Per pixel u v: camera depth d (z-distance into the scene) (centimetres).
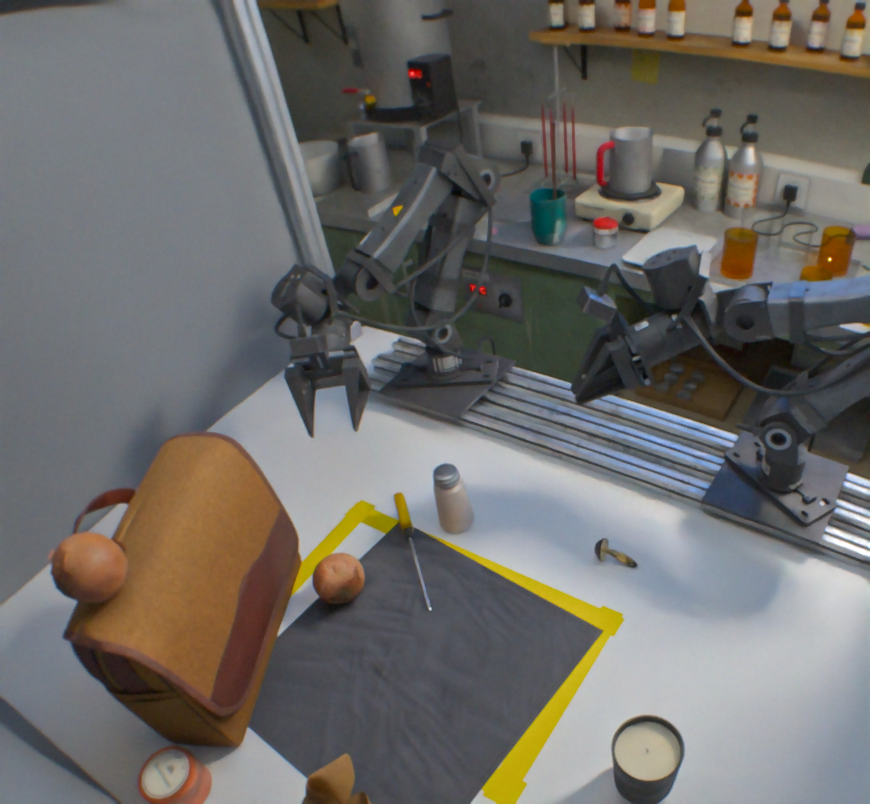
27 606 95.0
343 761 73.5
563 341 177.0
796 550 99.3
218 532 75.4
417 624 92.0
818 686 84.9
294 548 93.4
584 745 80.6
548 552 99.8
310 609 93.8
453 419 118.7
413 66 159.3
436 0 156.9
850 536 96.9
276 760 79.3
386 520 104.6
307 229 119.2
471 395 118.6
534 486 108.6
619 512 104.7
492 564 98.5
